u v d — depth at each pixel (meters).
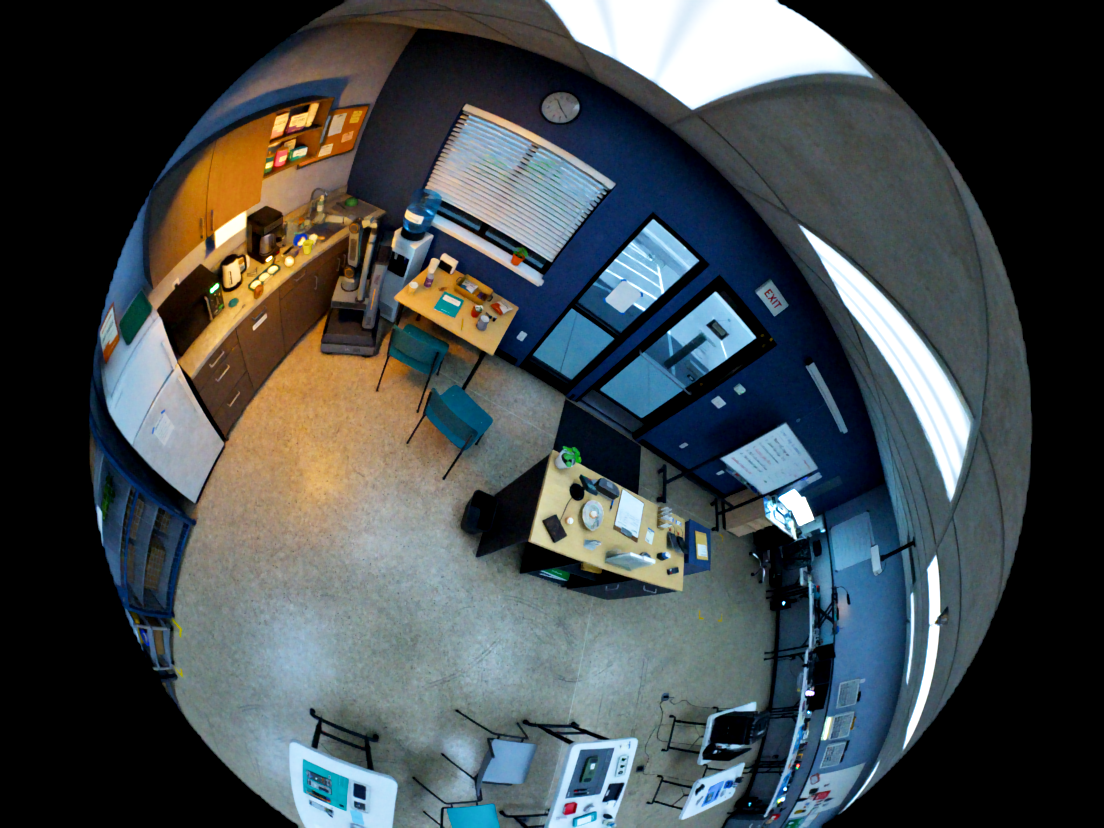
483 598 2.194
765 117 0.345
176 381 0.675
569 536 1.776
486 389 3.131
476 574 2.261
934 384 0.367
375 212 2.106
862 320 0.907
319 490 1.837
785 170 0.548
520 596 2.362
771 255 1.924
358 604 1.650
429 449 2.520
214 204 0.492
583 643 2.421
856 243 0.468
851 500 4.118
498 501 2.486
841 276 0.834
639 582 1.978
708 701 2.720
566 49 0.704
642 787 1.701
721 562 4.032
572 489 1.934
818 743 1.728
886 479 3.097
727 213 1.797
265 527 1.450
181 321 0.647
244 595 1.113
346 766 0.571
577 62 0.905
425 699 1.532
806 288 2.006
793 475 3.230
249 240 1.163
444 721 1.495
